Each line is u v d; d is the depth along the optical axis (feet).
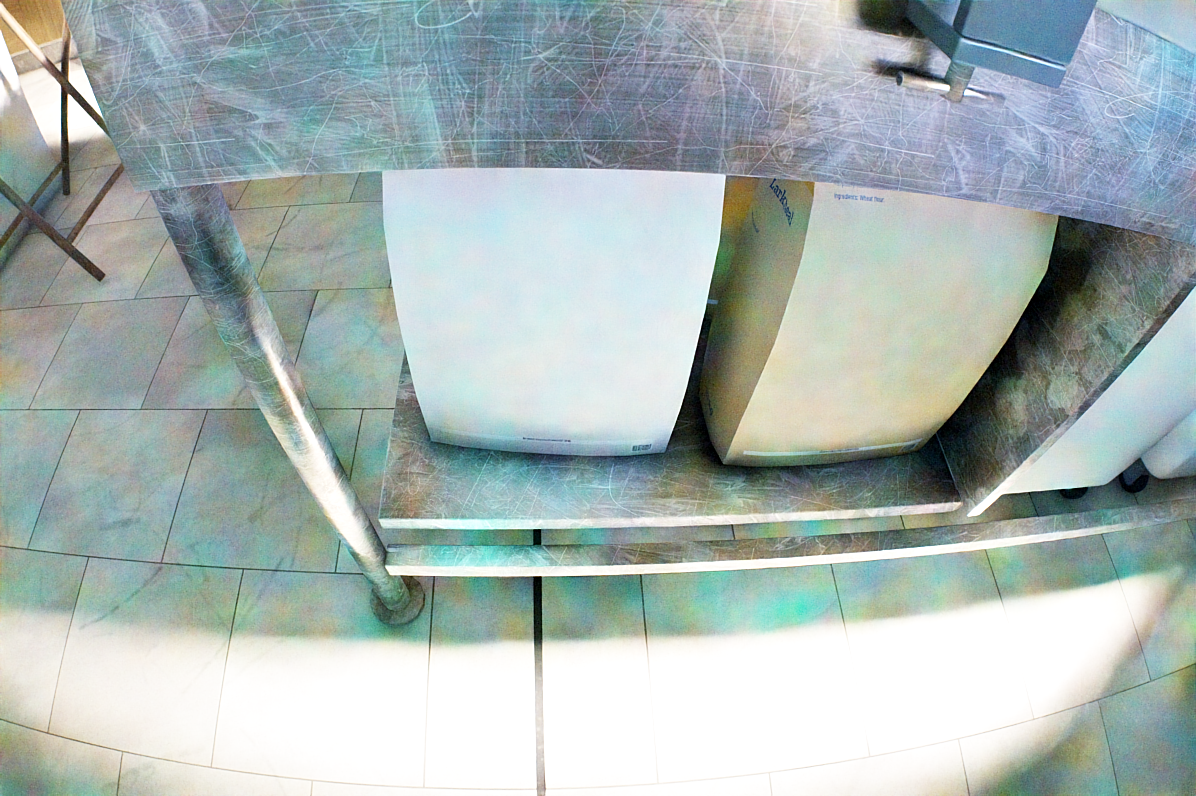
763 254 1.899
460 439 2.431
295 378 1.519
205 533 2.966
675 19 0.816
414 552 2.430
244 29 0.767
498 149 0.983
